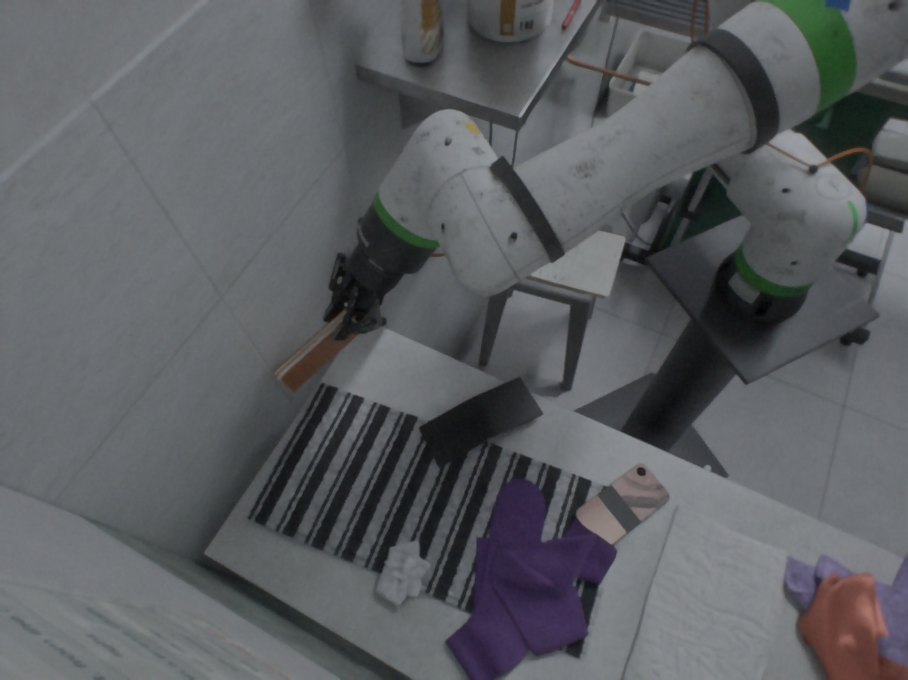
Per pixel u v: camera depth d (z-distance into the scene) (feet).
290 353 3.253
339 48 2.566
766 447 6.170
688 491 3.110
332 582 2.953
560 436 3.276
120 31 1.670
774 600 2.833
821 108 1.870
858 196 2.813
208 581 2.603
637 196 1.967
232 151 2.227
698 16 4.919
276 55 2.234
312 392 3.708
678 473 3.157
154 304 2.177
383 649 2.803
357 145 3.020
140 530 2.651
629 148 1.873
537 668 2.745
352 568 2.981
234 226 2.408
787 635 2.775
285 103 2.390
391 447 3.263
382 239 2.390
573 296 5.192
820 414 6.322
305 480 3.190
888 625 2.678
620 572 2.932
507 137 5.259
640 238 7.475
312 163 2.726
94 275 1.888
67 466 2.106
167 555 2.689
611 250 5.394
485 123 4.603
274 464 3.238
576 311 5.324
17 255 1.631
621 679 2.704
